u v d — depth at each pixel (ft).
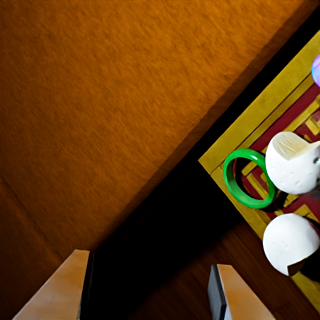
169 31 3.123
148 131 3.533
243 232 5.570
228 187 2.442
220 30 2.916
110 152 3.838
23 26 3.914
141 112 3.504
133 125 3.594
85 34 3.550
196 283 6.309
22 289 5.479
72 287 0.702
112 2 3.300
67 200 4.388
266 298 5.712
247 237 5.562
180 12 3.025
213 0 2.867
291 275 2.308
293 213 2.292
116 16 3.324
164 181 3.971
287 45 2.967
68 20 3.600
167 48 3.180
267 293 5.677
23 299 5.559
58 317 0.634
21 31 3.949
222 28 2.903
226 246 5.792
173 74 3.227
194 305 6.481
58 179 4.352
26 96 4.203
